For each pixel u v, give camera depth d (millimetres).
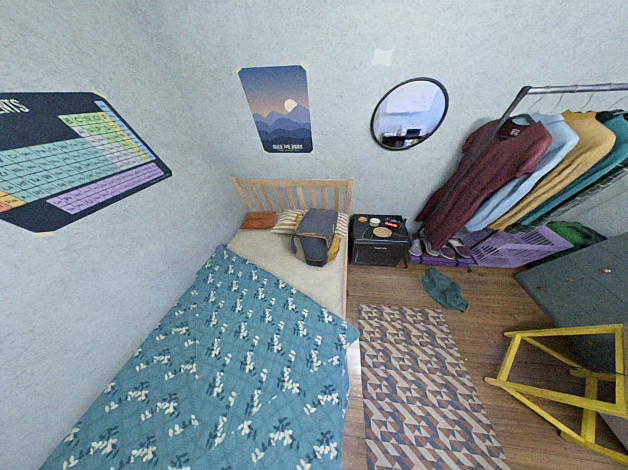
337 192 1420
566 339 1157
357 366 1089
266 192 1499
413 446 835
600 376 895
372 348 1155
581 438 767
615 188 1197
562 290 1172
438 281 1459
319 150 1170
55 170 565
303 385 666
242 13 703
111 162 698
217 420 592
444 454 813
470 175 956
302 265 1145
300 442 558
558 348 1121
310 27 716
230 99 966
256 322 842
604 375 887
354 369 1078
